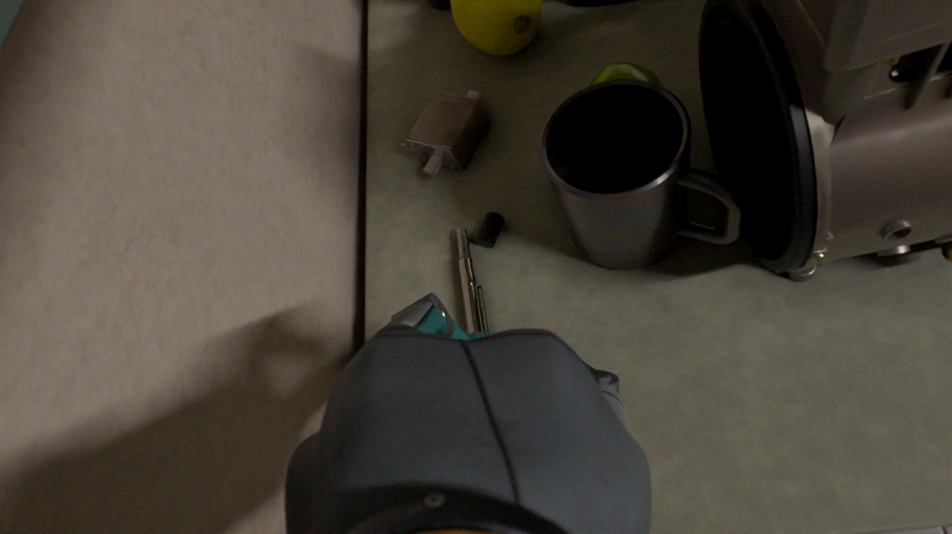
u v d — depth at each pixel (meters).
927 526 0.258
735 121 0.297
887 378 0.288
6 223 0.199
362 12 0.622
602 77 0.366
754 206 0.306
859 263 0.316
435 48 0.521
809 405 0.294
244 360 0.303
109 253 0.237
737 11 0.245
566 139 0.339
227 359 0.290
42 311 0.204
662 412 0.316
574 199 0.296
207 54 0.334
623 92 0.319
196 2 0.335
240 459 0.283
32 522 0.185
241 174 0.338
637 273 0.357
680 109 0.292
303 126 0.428
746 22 0.237
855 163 0.220
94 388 0.216
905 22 0.167
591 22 0.470
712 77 0.328
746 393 0.306
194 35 0.326
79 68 0.244
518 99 0.458
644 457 0.139
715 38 0.301
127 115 0.264
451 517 0.088
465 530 0.087
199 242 0.290
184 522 0.242
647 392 0.323
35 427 0.192
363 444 0.112
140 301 0.246
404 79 0.516
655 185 0.278
